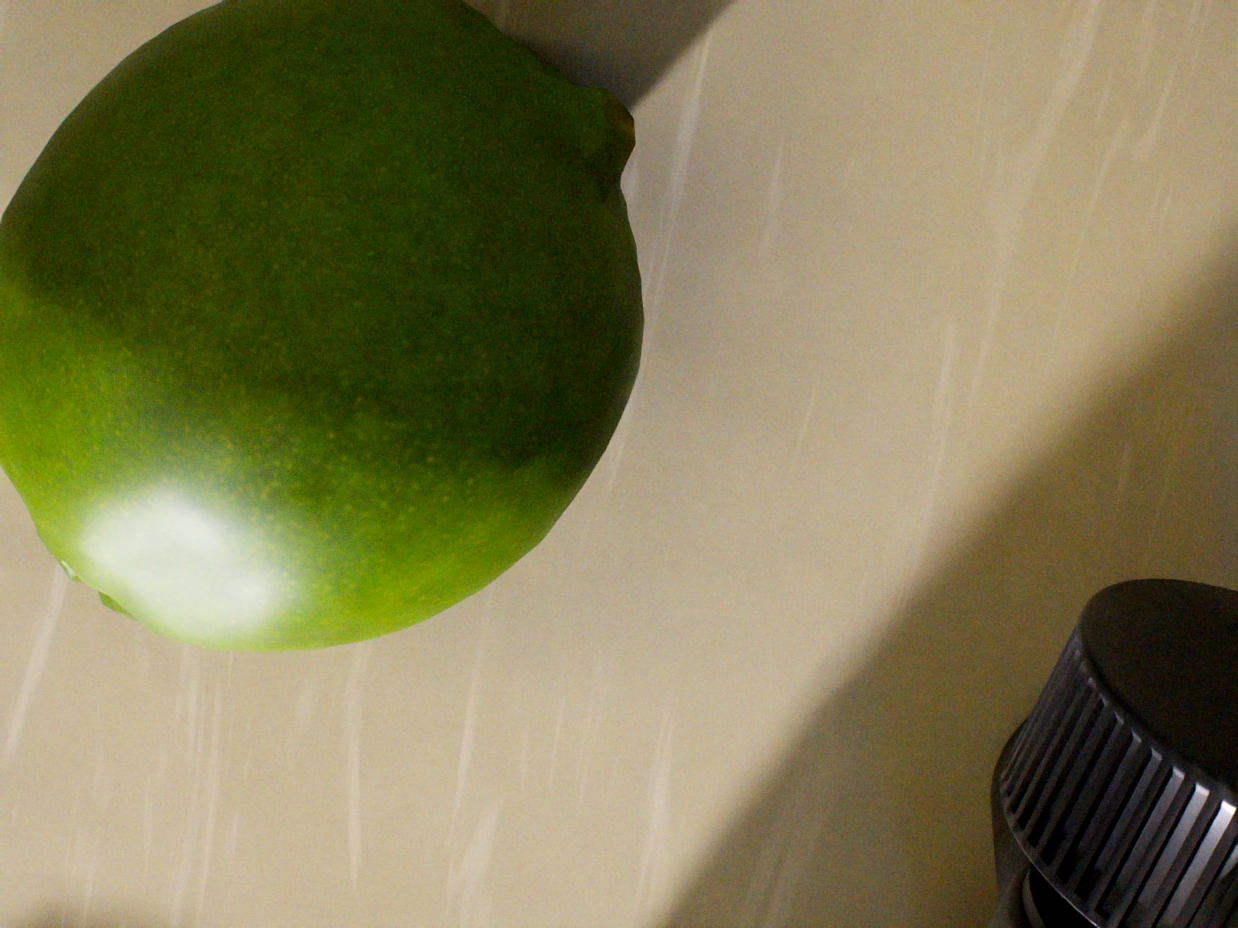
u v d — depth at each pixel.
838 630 0.357
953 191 0.337
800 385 0.347
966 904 0.369
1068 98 0.332
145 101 0.295
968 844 0.366
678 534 0.355
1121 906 0.279
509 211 0.292
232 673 0.366
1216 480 0.347
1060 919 0.297
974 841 0.366
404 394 0.288
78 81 0.341
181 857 0.375
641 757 0.365
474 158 0.291
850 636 0.357
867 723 0.361
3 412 0.302
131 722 0.369
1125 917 0.279
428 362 0.288
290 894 0.376
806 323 0.344
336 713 0.366
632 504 0.354
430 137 0.290
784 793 0.365
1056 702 0.292
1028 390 0.345
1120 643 0.290
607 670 0.361
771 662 0.359
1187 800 0.274
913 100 0.334
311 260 0.286
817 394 0.347
